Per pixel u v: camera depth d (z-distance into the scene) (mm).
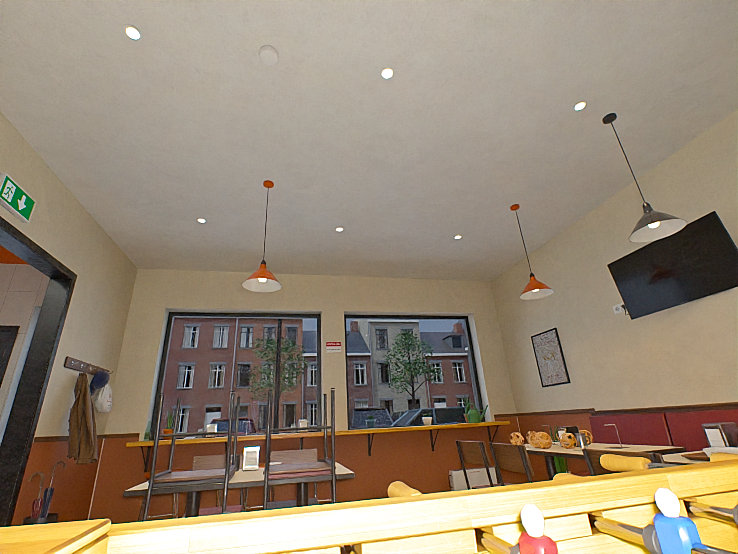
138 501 3629
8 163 2345
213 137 2570
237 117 2416
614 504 435
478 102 2402
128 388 3998
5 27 1797
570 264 4038
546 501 419
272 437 3818
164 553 328
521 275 4874
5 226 2327
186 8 1771
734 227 2546
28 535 279
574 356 3933
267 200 3018
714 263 2589
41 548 244
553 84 2295
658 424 2902
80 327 3276
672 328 2940
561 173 3161
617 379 3413
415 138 2683
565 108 2483
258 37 1925
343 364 4617
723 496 470
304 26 1885
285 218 3620
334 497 1948
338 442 4248
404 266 4894
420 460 4365
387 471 4239
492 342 5199
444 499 398
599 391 3603
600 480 446
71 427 3034
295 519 360
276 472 1976
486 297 5474
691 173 2838
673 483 462
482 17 1886
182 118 2399
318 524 362
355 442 4288
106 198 3160
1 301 4053
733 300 2537
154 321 4328
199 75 2114
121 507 3580
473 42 2012
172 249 4105
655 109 2525
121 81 2120
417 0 1794
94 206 3260
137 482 3687
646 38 2031
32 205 2528
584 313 3823
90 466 3520
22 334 3974
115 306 3955
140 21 1814
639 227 2186
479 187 3296
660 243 2942
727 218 2590
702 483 470
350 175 3046
